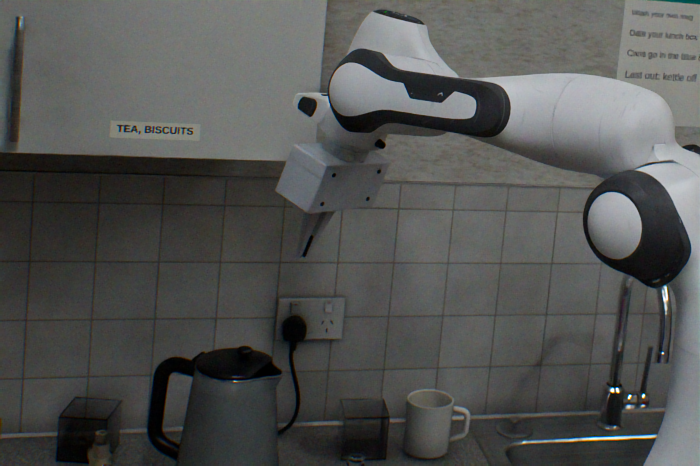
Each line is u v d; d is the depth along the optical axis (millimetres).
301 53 1759
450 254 2210
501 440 2185
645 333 2364
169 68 1703
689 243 1212
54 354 2011
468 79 1366
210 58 1719
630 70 2278
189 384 2091
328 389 2173
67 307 2007
